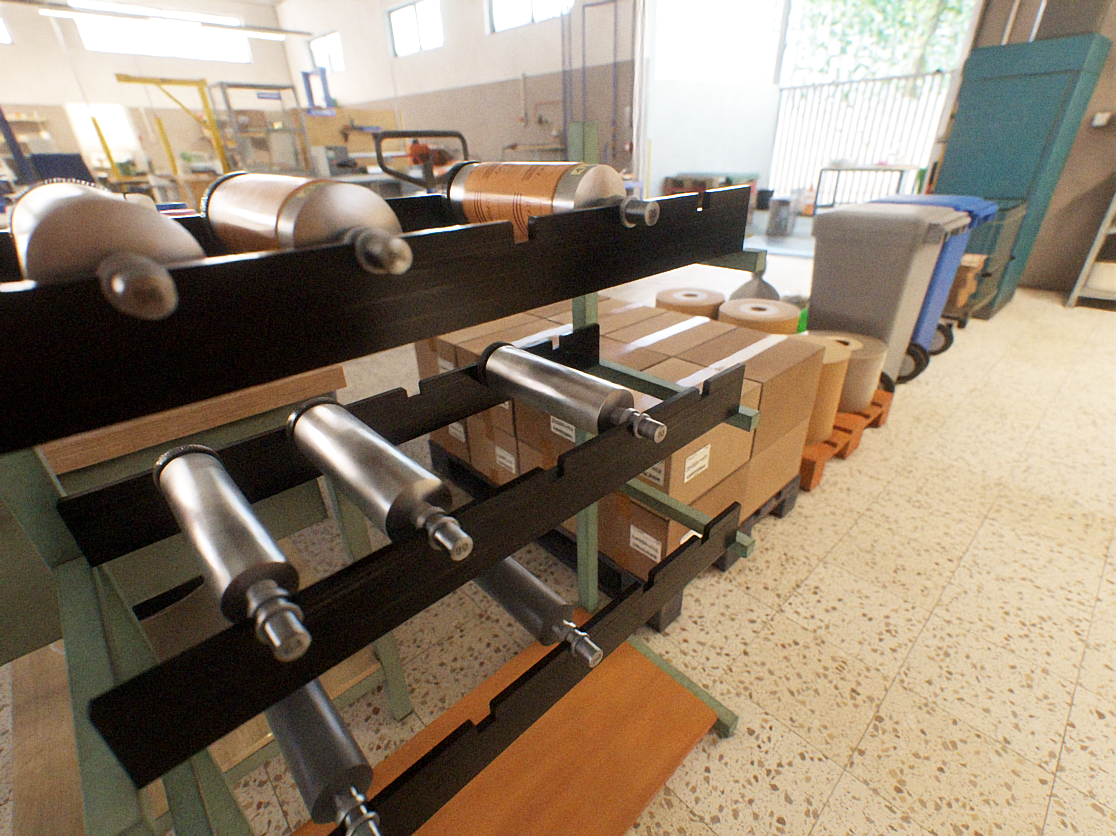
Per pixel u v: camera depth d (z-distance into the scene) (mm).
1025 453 2213
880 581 1607
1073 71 3081
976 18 4046
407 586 503
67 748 1011
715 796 1100
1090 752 1165
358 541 1012
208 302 346
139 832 375
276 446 693
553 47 7036
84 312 307
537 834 999
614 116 6658
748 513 1658
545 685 679
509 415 1653
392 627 506
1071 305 3914
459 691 1323
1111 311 3814
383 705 1297
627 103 6511
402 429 816
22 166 3517
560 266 545
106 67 10869
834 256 2500
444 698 1307
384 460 557
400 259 389
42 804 928
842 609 1517
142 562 809
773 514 1892
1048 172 3386
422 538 496
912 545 1743
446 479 2159
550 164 633
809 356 1574
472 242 465
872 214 2351
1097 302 4013
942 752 1168
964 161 3522
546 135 7641
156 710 379
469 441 1915
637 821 1064
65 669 1164
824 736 1202
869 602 1537
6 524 689
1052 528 1801
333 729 581
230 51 12155
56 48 10356
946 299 2990
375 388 2997
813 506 1936
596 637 733
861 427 2214
